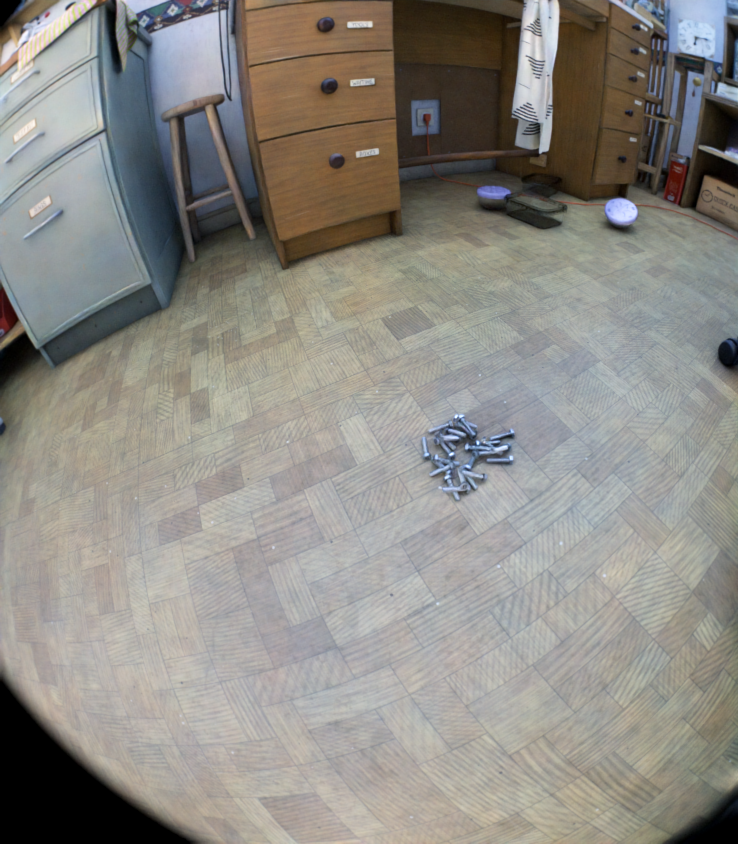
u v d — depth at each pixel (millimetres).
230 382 504
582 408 465
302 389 495
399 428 445
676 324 620
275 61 469
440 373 521
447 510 359
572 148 1188
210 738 116
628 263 825
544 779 117
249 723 150
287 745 140
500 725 176
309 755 136
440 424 450
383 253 839
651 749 115
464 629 258
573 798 88
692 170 1260
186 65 645
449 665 229
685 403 461
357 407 471
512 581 294
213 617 236
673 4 996
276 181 639
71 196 370
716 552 278
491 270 766
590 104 1005
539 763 135
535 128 935
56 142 268
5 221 241
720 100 917
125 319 635
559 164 1286
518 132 973
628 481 372
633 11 695
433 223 997
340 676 214
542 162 1338
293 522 339
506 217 1047
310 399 481
